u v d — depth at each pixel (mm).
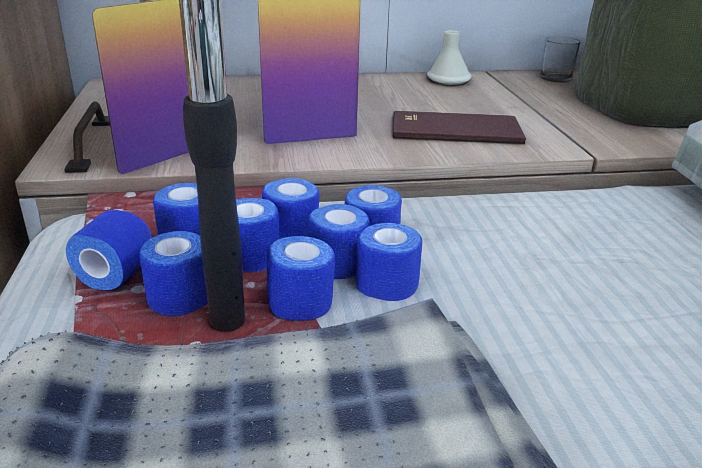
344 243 559
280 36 753
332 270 516
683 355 492
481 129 852
